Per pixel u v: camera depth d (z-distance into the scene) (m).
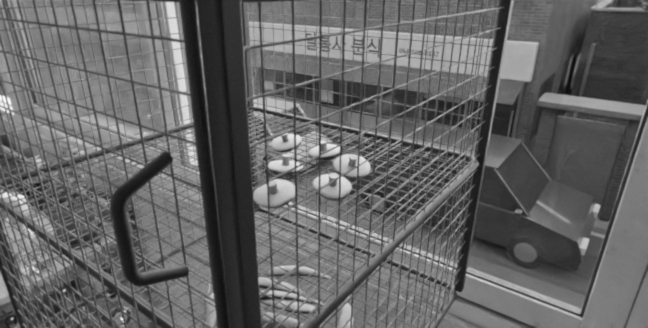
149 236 1.258
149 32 0.949
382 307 0.774
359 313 0.817
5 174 1.497
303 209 0.852
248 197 0.176
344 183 0.421
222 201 0.175
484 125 0.480
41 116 1.580
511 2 0.428
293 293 0.560
